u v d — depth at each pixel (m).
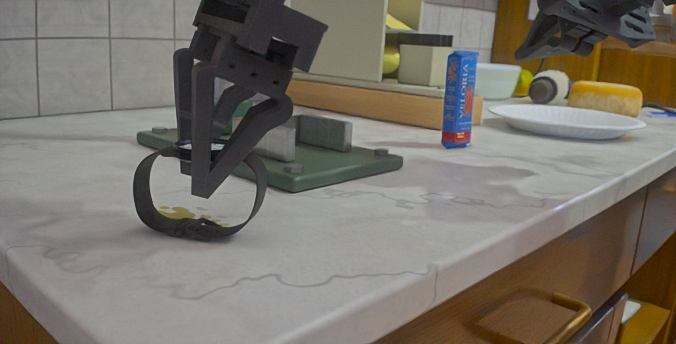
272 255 0.327
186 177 0.483
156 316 0.252
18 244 0.320
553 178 0.552
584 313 0.494
